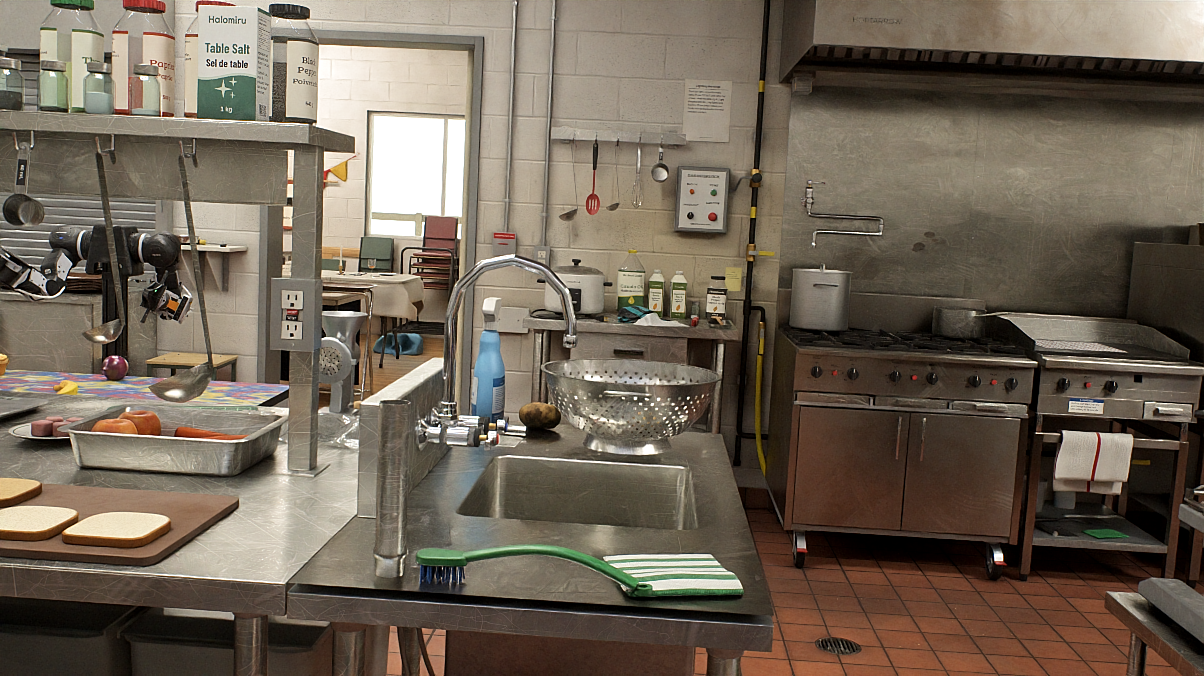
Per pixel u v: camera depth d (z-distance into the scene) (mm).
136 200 5247
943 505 4327
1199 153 5007
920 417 4295
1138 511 5201
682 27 5067
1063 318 4838
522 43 5112
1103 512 4817
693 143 5122
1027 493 4342
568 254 5208
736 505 1785
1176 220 5045
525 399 5295
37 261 5297
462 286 1812
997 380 4265
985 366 4261
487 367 2283
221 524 1536
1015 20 3886
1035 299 5117
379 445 1341
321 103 11273
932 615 3933
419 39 5123
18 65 1743
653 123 5121
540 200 5187
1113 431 4915
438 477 1868
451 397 1836
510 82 5116
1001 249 5100
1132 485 5189
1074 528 4525
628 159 5145
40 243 5286
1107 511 4839
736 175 5127
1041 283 5107
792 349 4417
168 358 5096
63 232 3584
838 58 4837
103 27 4945
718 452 2188
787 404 4476
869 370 4286
